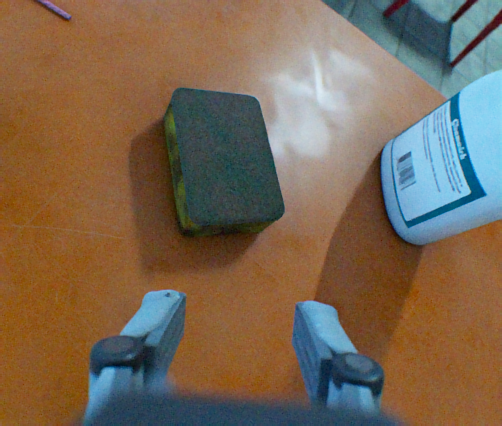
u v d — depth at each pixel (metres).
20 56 0.242
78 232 0.217
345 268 0.289
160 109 0.272
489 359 0.318
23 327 0.190
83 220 0.221
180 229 0.240
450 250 0.348
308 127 0.329
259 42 0.343
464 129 0.268
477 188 0.255
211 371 0.220
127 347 0.086
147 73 0.279
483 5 2.570
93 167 0.235
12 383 0.180
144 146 0.255
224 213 0.225
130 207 0.236
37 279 0.200
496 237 0.386
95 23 0.276
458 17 2.246
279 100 0.326
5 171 0.213
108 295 0.212
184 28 0.311
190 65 0.299
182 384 0.211
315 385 0.093
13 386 0.180
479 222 0.274
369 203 0.326
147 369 0.092
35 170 0.220
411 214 0.304
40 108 0.235
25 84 0.236
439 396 0.282
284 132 0.315
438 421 0.273
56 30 0.260
